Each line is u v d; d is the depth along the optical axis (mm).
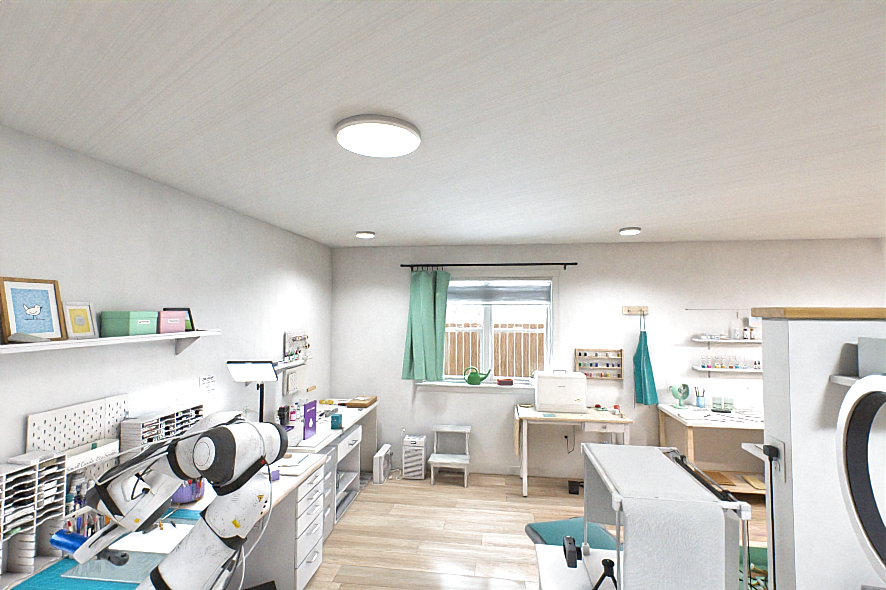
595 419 3756
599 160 1940
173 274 2418
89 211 1928
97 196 1966
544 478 4282
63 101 1416
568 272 4361
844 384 1126
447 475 4346
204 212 2672
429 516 3488
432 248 4563
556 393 3997
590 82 1277
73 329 1820
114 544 1736
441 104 1416
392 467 4535
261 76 1252
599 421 3750
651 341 4231
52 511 1671
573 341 4332
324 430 3344
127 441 2016
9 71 1242
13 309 1603
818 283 4047
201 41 1092
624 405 4245
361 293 4654
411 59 1163
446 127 1594
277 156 1906
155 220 2293
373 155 1799
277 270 3548
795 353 1190
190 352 2551
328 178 2222
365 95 1359
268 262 3410
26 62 1195
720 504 1183
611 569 1426
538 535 2234
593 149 1808
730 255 4159
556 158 1916
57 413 1767
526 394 4378
